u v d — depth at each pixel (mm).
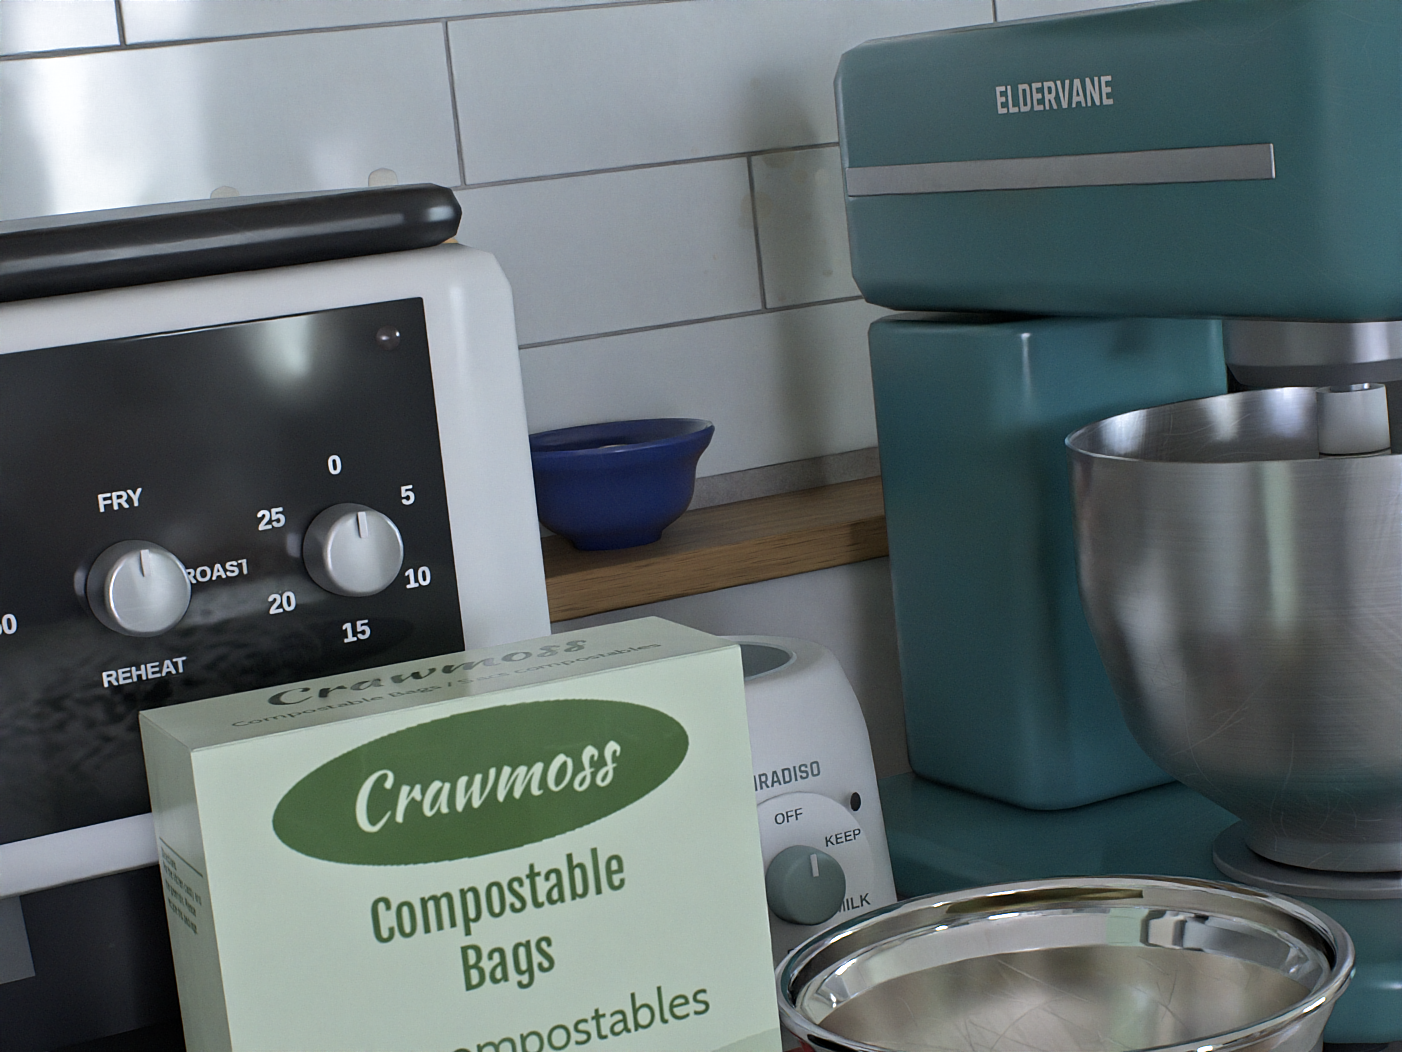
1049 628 1082
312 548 721
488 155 1240
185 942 647
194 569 714
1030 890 868
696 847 664
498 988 645
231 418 715
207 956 627
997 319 1083
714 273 1301
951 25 1353
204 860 614
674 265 1290
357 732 625
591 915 654
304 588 729
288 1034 625
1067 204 995
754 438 1319
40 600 695
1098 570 956
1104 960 862
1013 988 866
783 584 1217
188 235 720
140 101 1160
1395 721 897
